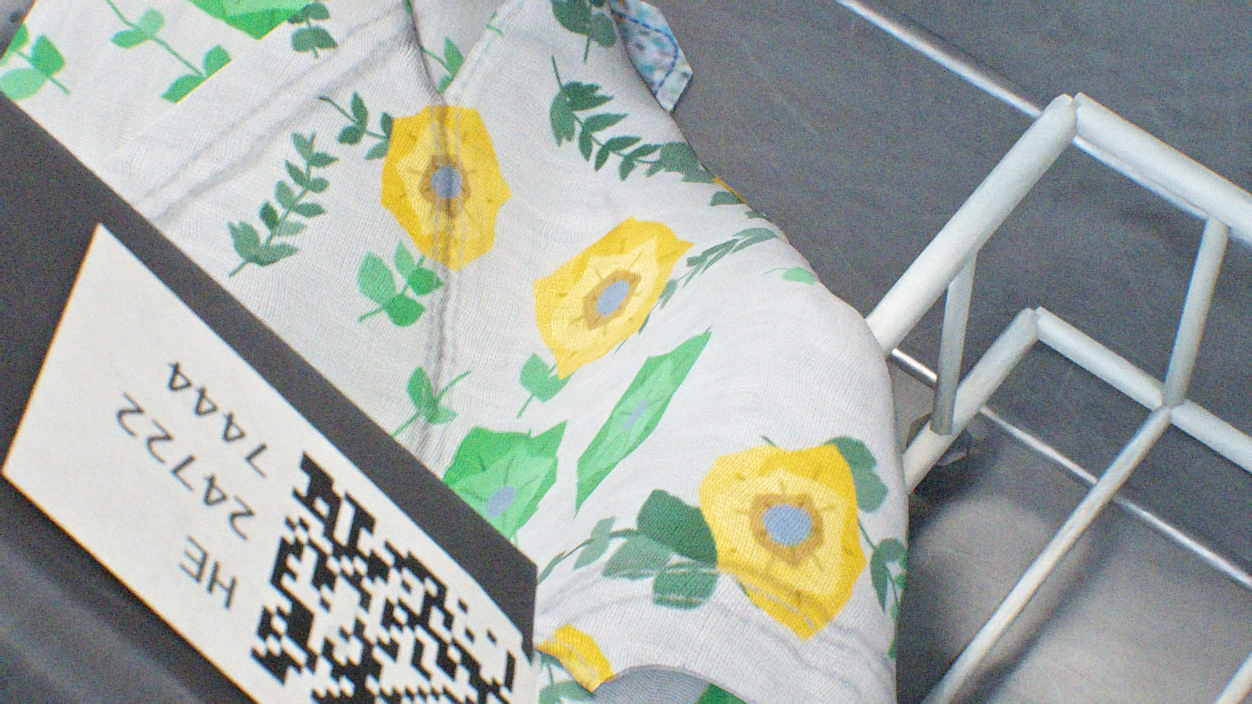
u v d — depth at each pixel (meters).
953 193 0.639
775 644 0.488
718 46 0.658
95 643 0.102
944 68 0.654
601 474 0.533
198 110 0.584
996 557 0.599
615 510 0.505
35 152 0.113
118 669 0.102
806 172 0.642
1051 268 0.630
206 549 0.108
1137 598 0.594
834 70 0.654
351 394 0.576
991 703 0.584
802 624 0.491
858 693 0.494
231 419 0.114
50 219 0.112
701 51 0.657
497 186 0.604
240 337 0.118
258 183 0.580
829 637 0.492
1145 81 0.651
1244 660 0.588
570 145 0.614
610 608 0.487
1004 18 0.660
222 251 0.572
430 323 0.588
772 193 0.640
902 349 0.619
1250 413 0.613
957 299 0.549
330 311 0.577
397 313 0.585
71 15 0.598
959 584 0.596
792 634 0.490
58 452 0.104
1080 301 0.626
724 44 0.658
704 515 0.495
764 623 0.488
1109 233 0.634
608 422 0.551
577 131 0.616
